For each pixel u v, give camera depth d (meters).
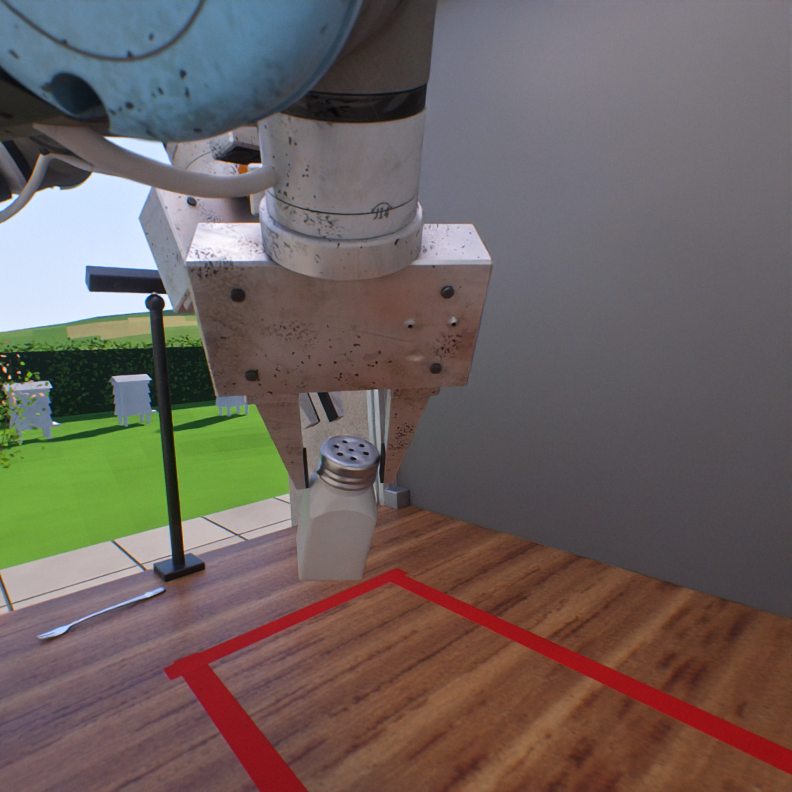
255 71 0.068
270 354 0.241
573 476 0.771
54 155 0.392
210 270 0.207
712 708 0.449
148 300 0.749
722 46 0.578
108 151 0.124
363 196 0.183
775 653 0.521
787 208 0.547
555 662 0.522
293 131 0.169
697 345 0.625
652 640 0.552
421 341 0.248
